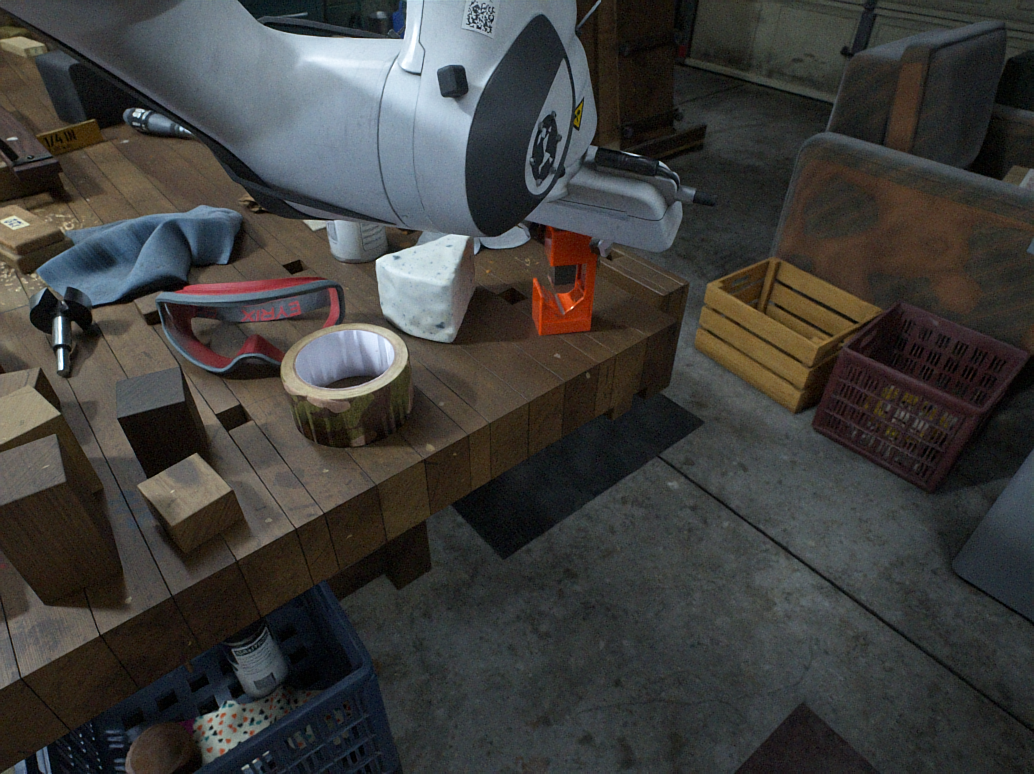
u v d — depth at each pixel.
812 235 1.974
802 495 1.640
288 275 0.731
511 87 0.308
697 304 2.306
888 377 1.584
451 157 0.307
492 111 0.303
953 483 1.672
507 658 1.313
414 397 0.573
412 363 0.610
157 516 0.454
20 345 0.630
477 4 0.302
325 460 0.515
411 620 1.376
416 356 0.618
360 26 4.804
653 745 1.189
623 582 1.447
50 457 0.395
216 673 0.988
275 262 0.753
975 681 1.280
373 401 0.506
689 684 1.274
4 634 0.403
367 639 1.343
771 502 1.622
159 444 0.487
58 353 0.597
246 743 0.658
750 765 1.161
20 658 0.391
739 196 2.996
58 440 0.408
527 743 1.190
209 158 0.993
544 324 0.636
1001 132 2.052
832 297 1.956
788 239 2.043
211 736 0.905
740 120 3.794
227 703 0.940
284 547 0.467
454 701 1.248
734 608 1.400
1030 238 1.553
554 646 1.333
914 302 1.818
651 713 1.232
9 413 0.446
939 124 1.794
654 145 3.169
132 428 0.470
